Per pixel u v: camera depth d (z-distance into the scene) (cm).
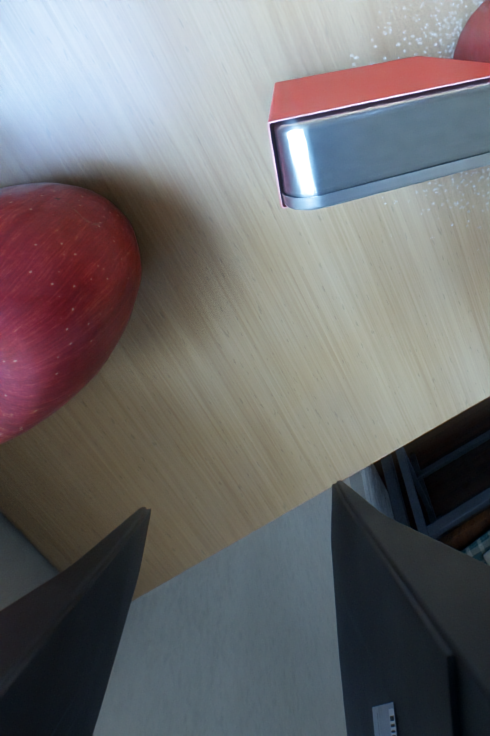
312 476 22.0
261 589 35.0
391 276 20.7
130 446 18.9
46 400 11.3
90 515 19.0
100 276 12.5
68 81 15.2
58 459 18.1
